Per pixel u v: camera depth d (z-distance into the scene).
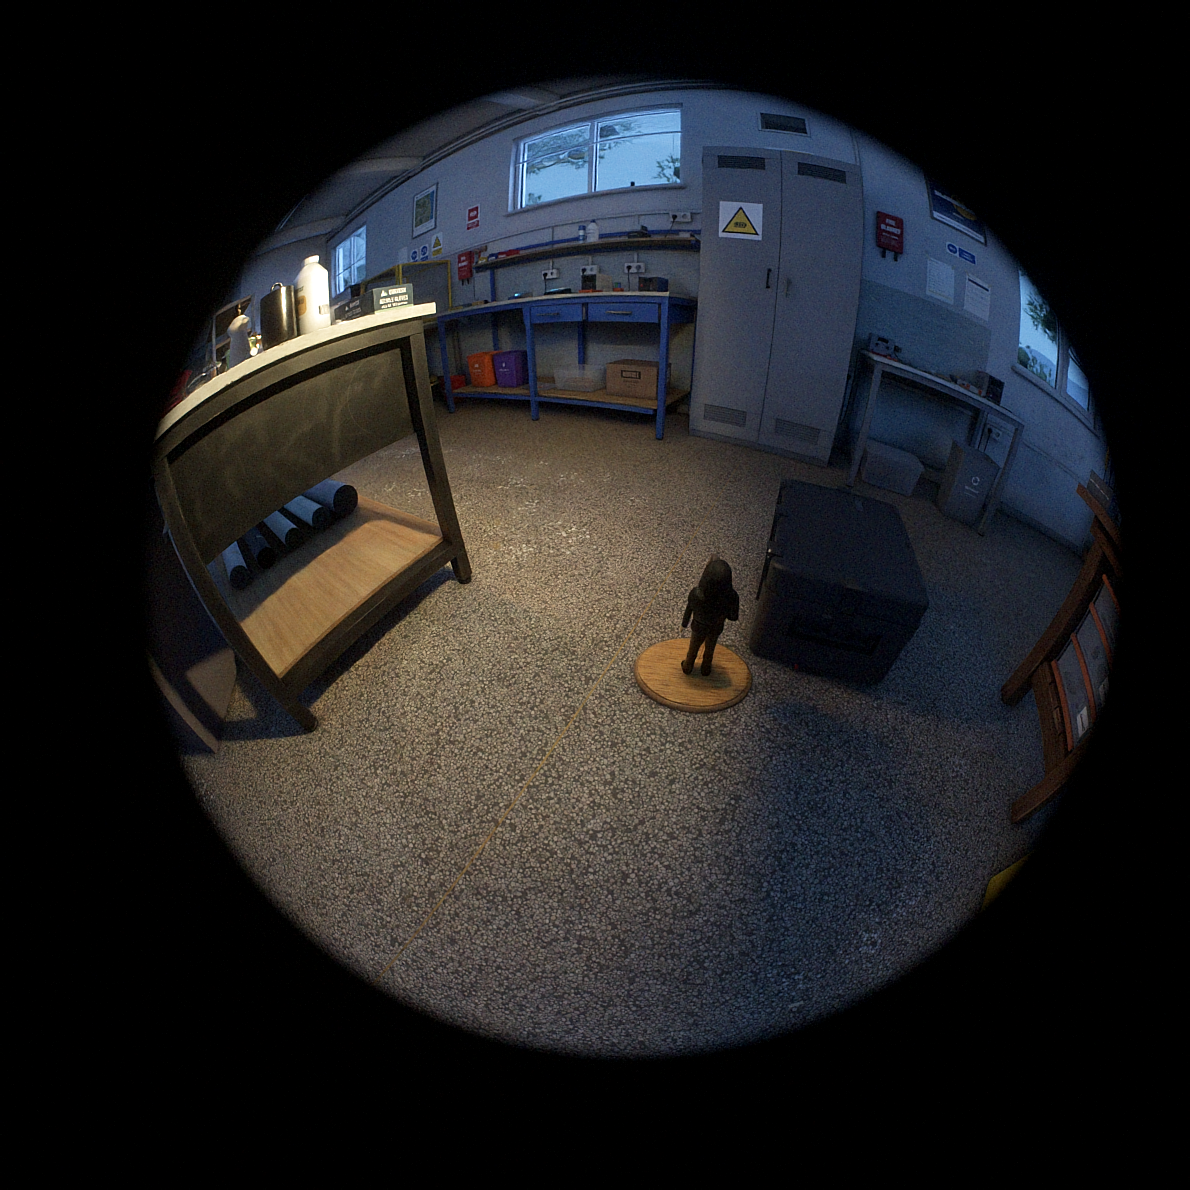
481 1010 0.272
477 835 0.594
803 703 0.860
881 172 0.985
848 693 0.873
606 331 2.641
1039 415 1.352
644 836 0.621
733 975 0.371
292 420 0.542
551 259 2.391
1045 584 1.226
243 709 0.679
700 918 0.480
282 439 0.534
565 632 1.045
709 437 2.313
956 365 1.607
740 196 1.307
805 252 1.381
